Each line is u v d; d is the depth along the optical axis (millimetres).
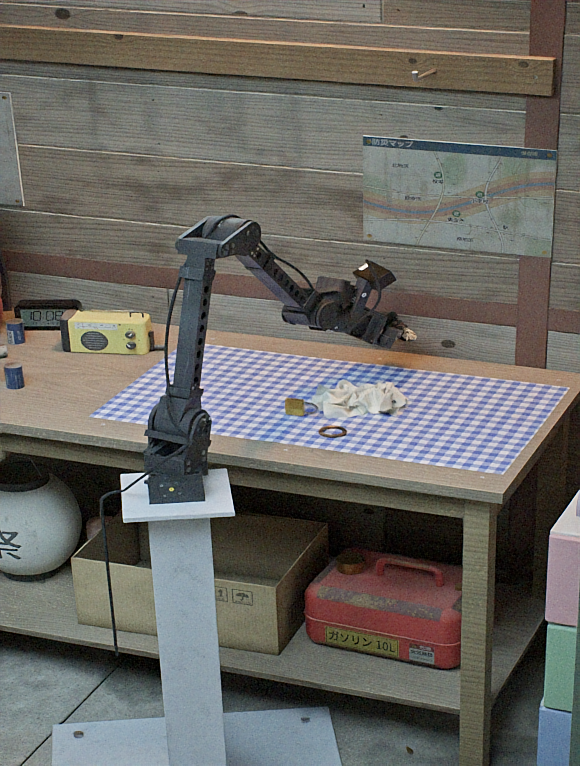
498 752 3620
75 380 3647
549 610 3291
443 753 3620
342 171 3595
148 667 3934
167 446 3120
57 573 4012
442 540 3977
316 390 3519
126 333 3725
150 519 3060
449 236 3574
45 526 3860
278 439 3363
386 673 3610
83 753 3625
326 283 3465
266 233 3731
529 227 3504
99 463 3480
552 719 3417
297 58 3471
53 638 3780
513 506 3859
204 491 3140
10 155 3839
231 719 3724
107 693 3843
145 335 3742
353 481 3246
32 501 3848
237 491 4106
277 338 3835
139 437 3389
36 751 3655
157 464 3036
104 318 3744
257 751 3619
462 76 3373
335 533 4070
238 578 3966
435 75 3391
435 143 3481
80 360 3744
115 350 3765
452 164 3492
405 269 3655
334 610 3629
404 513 3975
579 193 3438
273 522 3868
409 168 3528
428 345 3730
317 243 3695
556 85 3340
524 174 3451
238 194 3699
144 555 4040
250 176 3668
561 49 3301
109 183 3795
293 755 3604
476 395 3534
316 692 3830
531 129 3401
